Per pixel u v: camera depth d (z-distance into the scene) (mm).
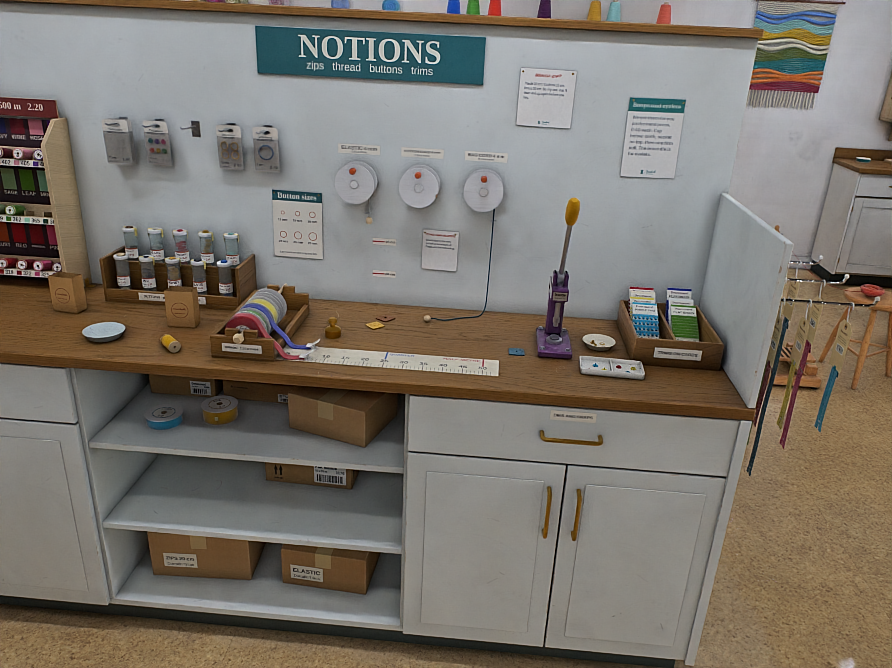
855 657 2173
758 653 2170
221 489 2173
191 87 2014
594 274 2131
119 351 1818
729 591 2410
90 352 1805
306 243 2160
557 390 1730
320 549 2151
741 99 1915
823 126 5506
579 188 2038
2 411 1862
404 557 1967
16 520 1995
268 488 2189
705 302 2080
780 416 1799
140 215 2170
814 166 5622
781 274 1561
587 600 1948
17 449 1902
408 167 2053
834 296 5312
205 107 2032
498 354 1907
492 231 2056
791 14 5207
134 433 1956
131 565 2200
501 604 1976
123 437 1935
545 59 1915
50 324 1954
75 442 1882
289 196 2109
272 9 1901
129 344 1859
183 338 1909
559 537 1879
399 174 2062
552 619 1985
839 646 2210
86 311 2049
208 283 2157
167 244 2199
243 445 1925
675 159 1984
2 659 2026
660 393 1741
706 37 1865
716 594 2394
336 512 2097
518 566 1922
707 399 1723
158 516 2043
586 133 1979
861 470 3138
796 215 5777
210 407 2017
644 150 1981
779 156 5614
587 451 1773
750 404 1684
